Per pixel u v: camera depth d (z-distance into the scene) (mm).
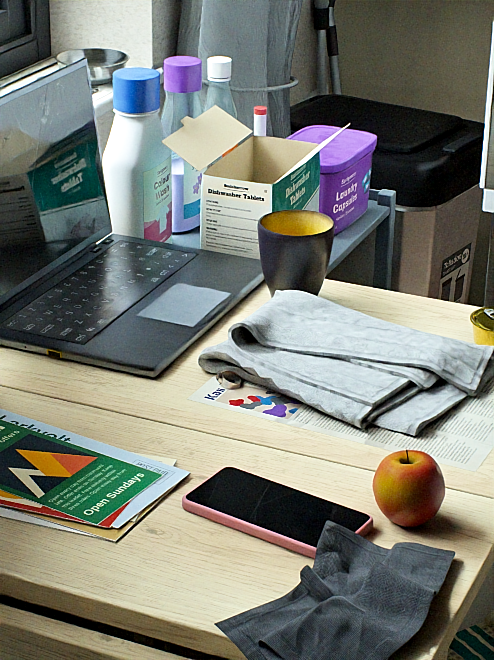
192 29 2593
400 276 2686
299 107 2834
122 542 1241
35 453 1360
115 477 1324
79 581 1189
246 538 1249
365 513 1268
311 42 3262
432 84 3313
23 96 1649
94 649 1154
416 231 2650
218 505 1275
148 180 1851
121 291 1680
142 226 1869
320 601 1161
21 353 1562
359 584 1182
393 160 2593
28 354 1560
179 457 1370
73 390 1487
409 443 1400
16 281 1657
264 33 2578
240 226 1791
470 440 1407
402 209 2626
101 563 1212
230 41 2545
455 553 1220
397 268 2680
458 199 2706
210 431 1416
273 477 1340
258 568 1209
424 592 1139
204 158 1813
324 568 1195
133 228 1866
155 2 2545
